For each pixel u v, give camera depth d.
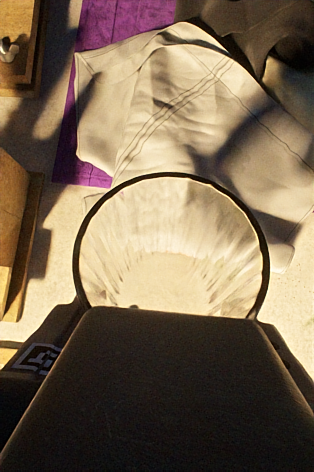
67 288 0.271
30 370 0.080
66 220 0.281
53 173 0.285
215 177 0.272
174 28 0.285
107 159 0.277
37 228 0.280
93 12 0.314
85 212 0.281
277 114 0.283
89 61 0.290
